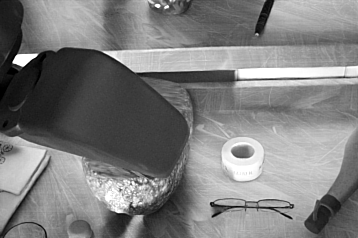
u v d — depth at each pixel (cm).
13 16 31.6
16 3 32.7
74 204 92.4
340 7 70.9
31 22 72.7
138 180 79.7
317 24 68.2
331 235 84.6
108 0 75.7
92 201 92.7
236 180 94.1
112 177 79.4
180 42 66.9
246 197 91.4
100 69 29.6
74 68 30.6
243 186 93.2
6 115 36.2
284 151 98.7
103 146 29.2
